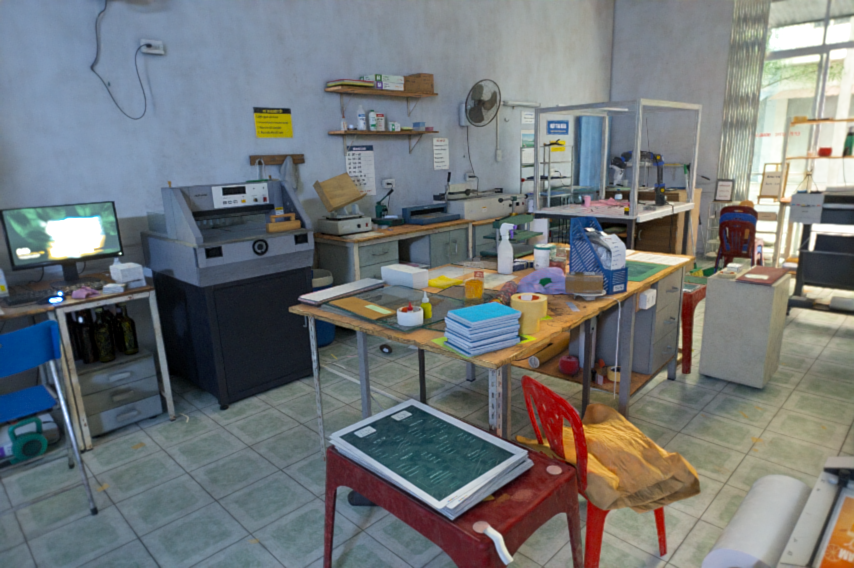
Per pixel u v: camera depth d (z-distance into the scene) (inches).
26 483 94.37
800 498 46.23
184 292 121.06
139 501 88.31
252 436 107.77
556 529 78.61
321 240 164.21
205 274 111.34
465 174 215.13
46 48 114.84
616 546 74.88
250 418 115.26
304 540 78.08
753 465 92.57
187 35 134.33
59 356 84.87
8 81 111.23
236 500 87.74
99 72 122.31
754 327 117.44
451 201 195.13
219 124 143.31
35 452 100.64
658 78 269.58
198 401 124.21
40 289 109.66
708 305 123.31
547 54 242.87
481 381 129.91
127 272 106.44
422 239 178.56
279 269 123.77
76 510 86.55
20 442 98.53
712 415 110.03
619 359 117.69
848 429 103.02
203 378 123.54
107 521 83.65
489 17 211.87
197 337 120.99
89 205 112.08
